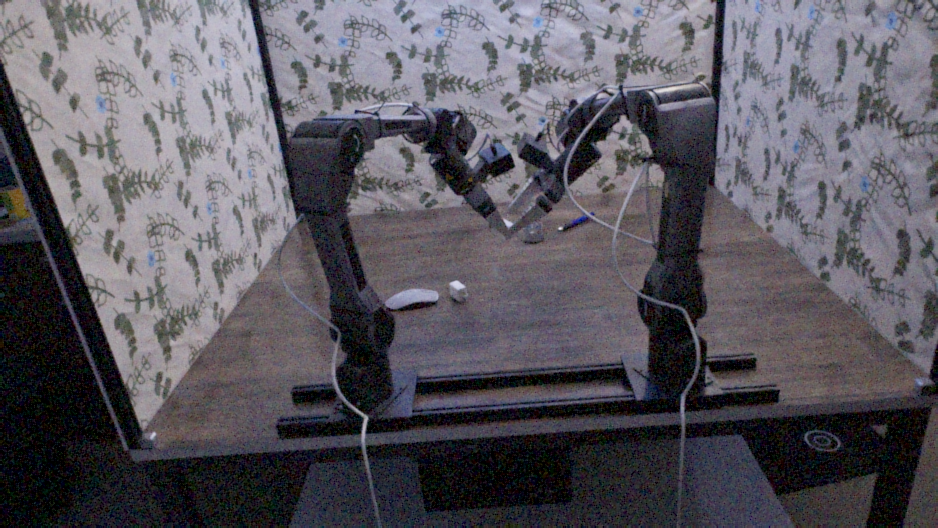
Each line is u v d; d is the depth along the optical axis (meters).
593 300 1.306
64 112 0.919
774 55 1.413
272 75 1.771
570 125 1.163
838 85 1.166
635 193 1.880
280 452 1.016
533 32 1.722
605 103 1.001
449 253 1.604
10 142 0.805
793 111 1.346
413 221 1.845
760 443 2.061
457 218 1.832
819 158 1.255
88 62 0.984
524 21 1.711
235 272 1.462
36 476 2.012
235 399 1.106
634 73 1.762
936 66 0.908
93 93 0.990
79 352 2.259
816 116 1.253
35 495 2.019
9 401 1.908
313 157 0.838
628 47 1.734
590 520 1.563
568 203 1.857
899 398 0.944
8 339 2.242
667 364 0.964
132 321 1.044
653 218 1.686
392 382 1.020
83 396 2.337
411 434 0.985
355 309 0.932
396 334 1.258
